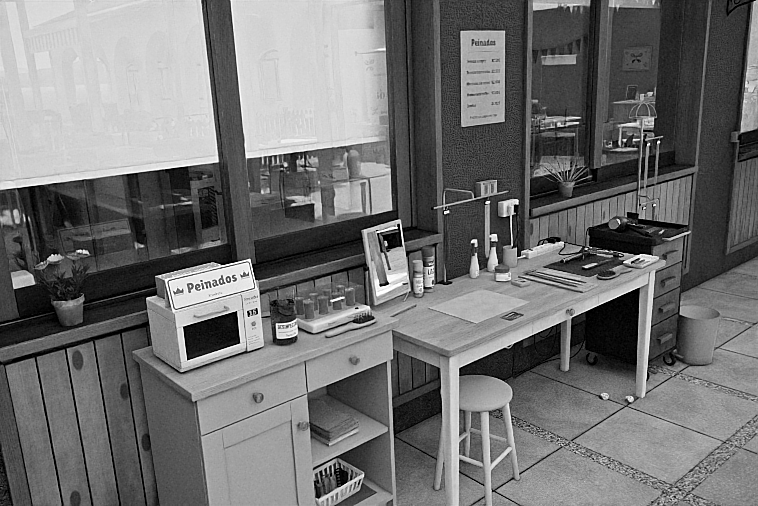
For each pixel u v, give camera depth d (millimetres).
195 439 2129
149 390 2363
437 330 2689
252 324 2277
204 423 2093
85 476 2381
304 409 2344
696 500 2811
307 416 2358
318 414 2675
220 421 2129
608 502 2818
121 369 2398
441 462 2910
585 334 4079
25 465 2243
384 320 2540
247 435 2206
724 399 3617
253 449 2241
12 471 2212
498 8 3365
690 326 3964
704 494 2845
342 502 2709
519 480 2990
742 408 3519
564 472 3035
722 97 5132
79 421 2334
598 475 3003
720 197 5417
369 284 3100
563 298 2989
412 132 3297
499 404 2736
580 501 2832
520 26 3496
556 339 4224
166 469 2396
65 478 2337
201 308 2147
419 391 3432
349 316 2519
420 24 3134
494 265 3404
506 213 3619
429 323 2767
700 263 5389
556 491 2903
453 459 2678
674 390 3736
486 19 3323
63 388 2279
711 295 5184
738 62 5203
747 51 5220
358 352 2464
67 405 2297
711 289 5318
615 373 3968
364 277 3076
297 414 2327
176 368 2170
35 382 2217
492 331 2654
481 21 3302
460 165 3382
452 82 3245
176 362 2159
